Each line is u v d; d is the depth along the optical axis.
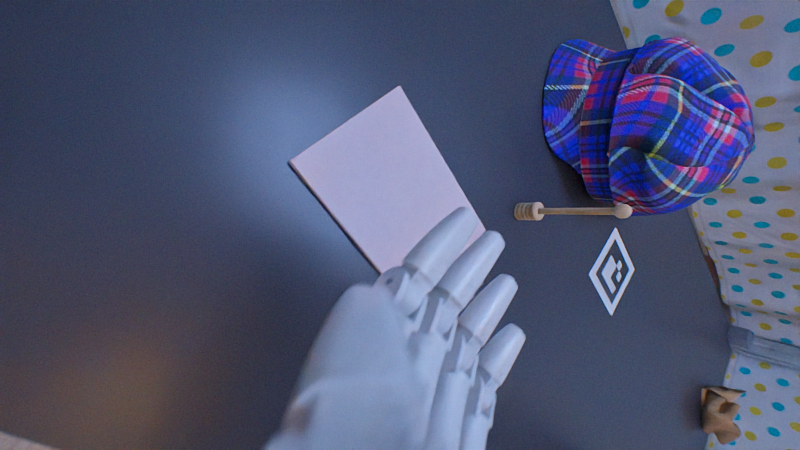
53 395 0.152
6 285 0.143
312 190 0.212
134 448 0.170
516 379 0.339
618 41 0.425
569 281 0.386
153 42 0.167
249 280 0.196
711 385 0.704
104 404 0.162
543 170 0.349
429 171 0.257
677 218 0.560
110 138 0.160
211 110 0.182
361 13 0.228
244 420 0.198
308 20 0.209
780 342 0.712
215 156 0.184
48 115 0.148
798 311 0.620
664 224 0.531
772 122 0.428
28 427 0.148
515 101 0.320
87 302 0.157
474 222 0.100
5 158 0.141
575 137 0.339
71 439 0.156
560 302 0.377
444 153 0.274
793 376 0.691
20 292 0.145
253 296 0.198
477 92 0.292
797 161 0.435
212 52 0.181
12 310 0.144
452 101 0.277
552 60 0.345
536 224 0.347
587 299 0.410
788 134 0.429
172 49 0.171
